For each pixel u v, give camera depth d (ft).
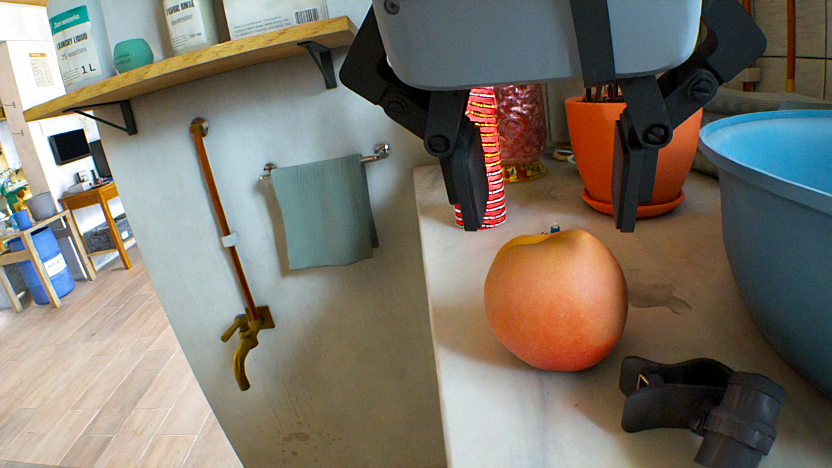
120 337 6.959
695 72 0.384
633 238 1.167
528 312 0.614
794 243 0.439
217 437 4.417
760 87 1.864
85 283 10.065
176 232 2.702
